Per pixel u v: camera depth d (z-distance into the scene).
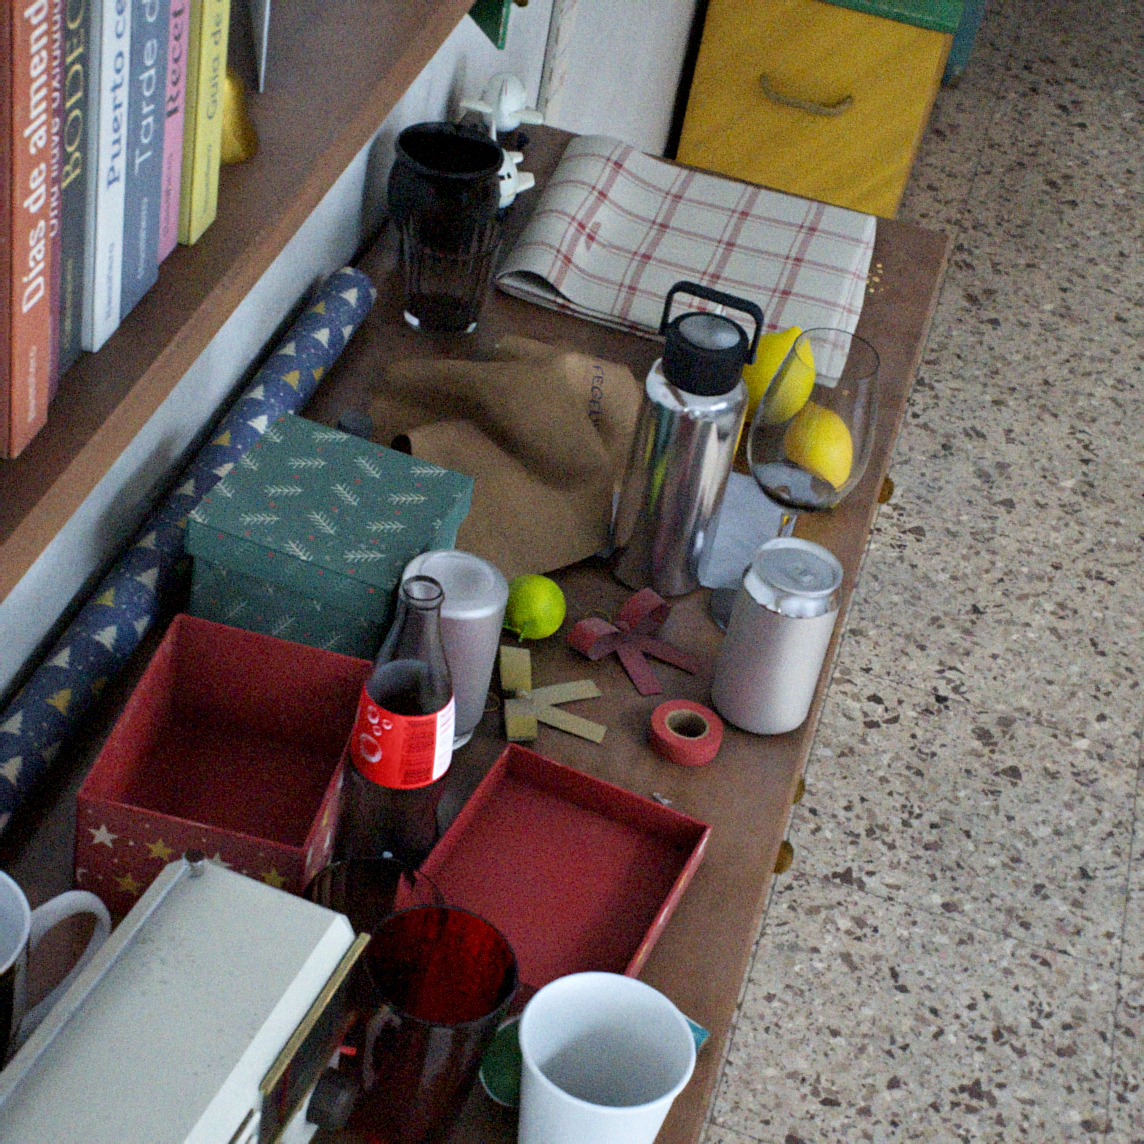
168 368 0.877
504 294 1.922
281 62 1.076
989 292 3.854
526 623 1.546
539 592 1.543
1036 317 3.813
